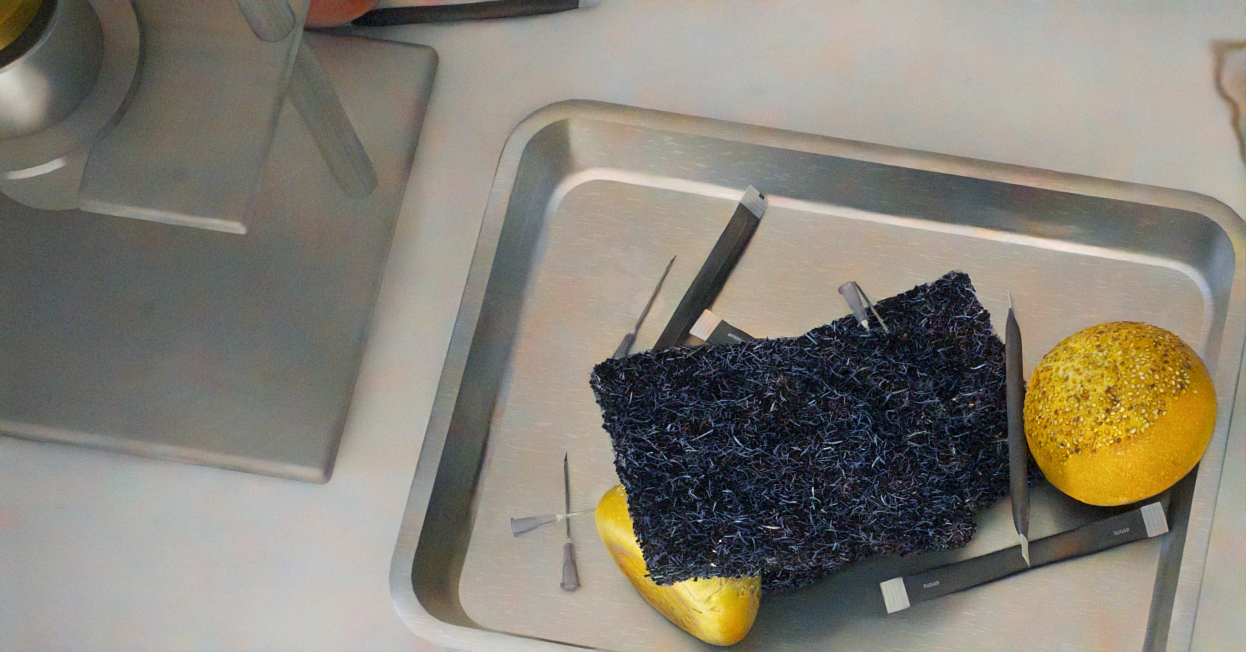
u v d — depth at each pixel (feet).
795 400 3.775
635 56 4.197
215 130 3.651
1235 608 3.865
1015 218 4.027
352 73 4.156
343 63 4.162
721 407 3.733
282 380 4.010
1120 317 4.006
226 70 3.677
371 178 4.070
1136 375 3.764
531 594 3.940
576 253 4.099
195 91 3.671
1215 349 3.904
